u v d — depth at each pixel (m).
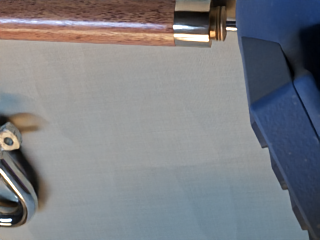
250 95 0.098
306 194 0.097
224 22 0.267
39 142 0.329
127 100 0.308
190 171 0.324
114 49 0.295
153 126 0.313
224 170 0.320
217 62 0.290
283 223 0.332
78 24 0.272
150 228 0.347
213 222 0.338
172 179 0.328
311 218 0.098
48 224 0.357
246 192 0.325
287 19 0.110
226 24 0.269
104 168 0.331
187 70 0.295
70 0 0.274
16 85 0.313
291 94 0.094
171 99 0.304
